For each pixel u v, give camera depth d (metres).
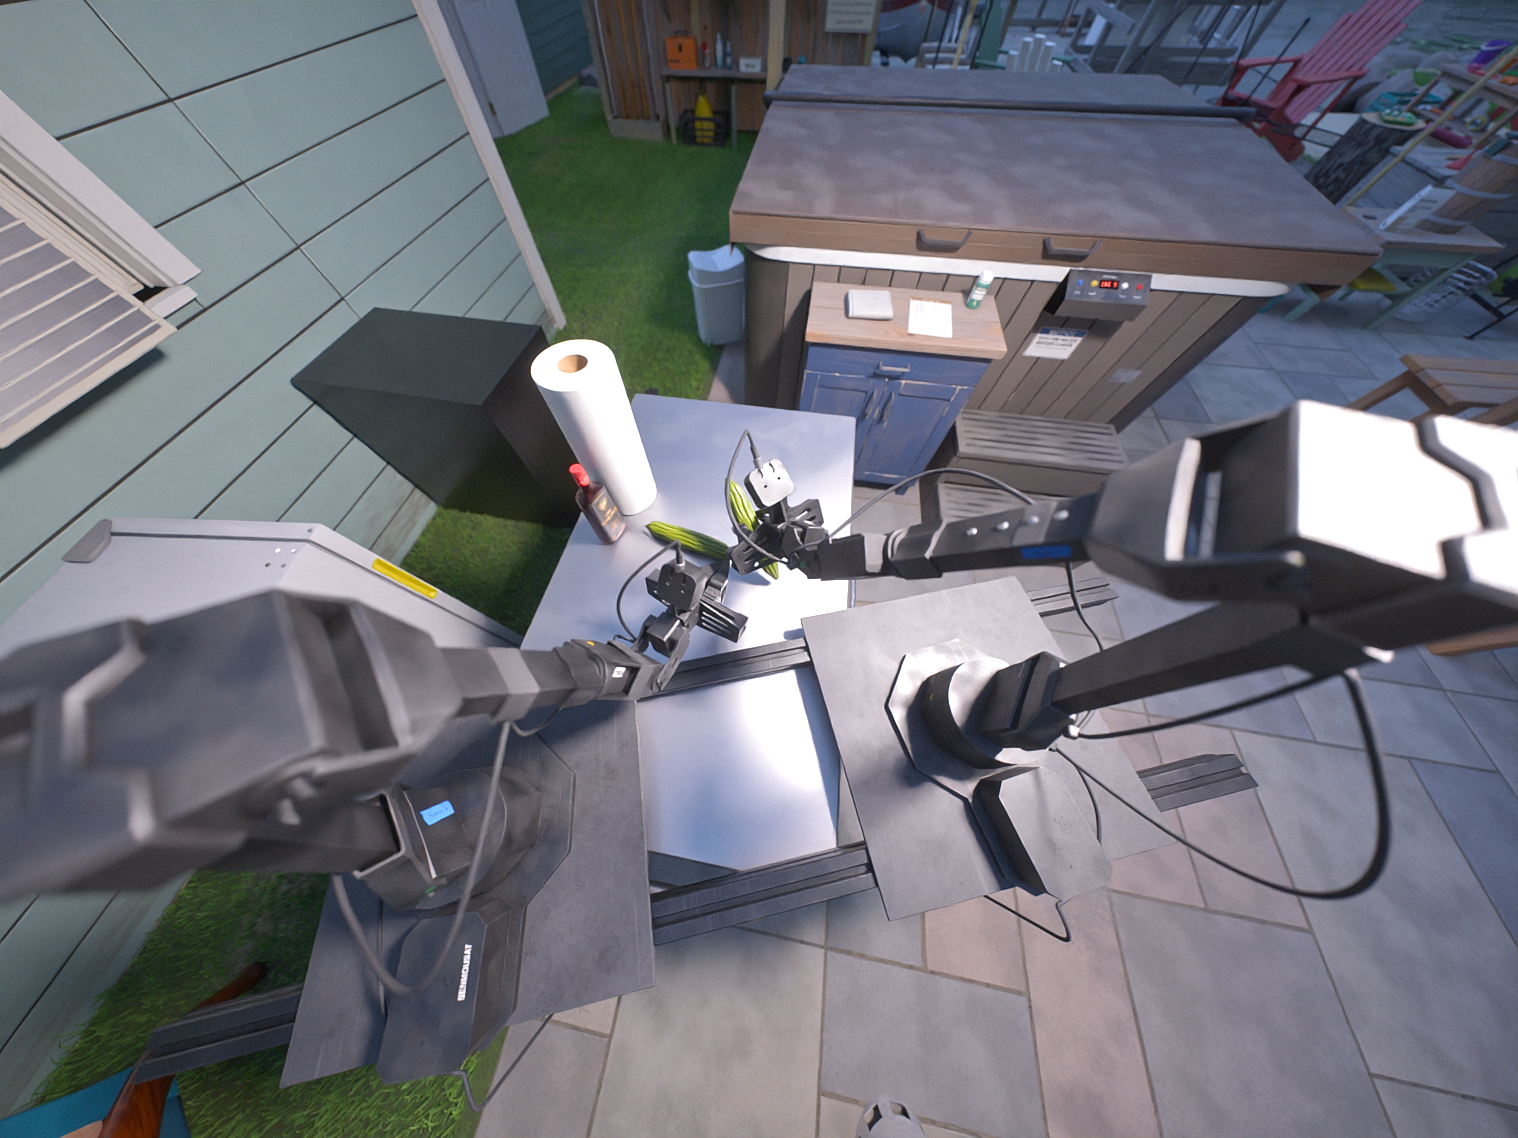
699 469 0.789
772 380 1.790
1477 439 0.144
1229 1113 0.954
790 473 0.782
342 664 0.189
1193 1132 0.940
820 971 1.082
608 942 0.410
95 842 0.108
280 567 0.741
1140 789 0.473
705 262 2.126
